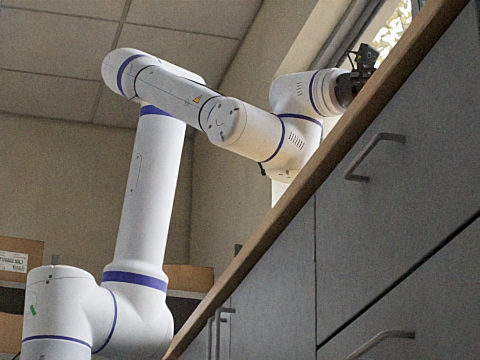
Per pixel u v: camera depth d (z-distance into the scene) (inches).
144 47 210.73
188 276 185.34
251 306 78.64
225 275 84.36
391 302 52.59
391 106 55.80
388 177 55.07
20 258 206.58
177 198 239.12
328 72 86.42
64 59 214.93
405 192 52.58
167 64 104.96
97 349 96.83
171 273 185.02
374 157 57.43
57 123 238.64
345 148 62.56
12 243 207.25
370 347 50.77
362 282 56.92
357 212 59.02
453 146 47.63
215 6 197.23
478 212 44.61
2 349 198.27
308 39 170.72
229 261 196.88
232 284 84.49
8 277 204.36
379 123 57.27
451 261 46.41
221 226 206.73
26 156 233.60
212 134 84.43
